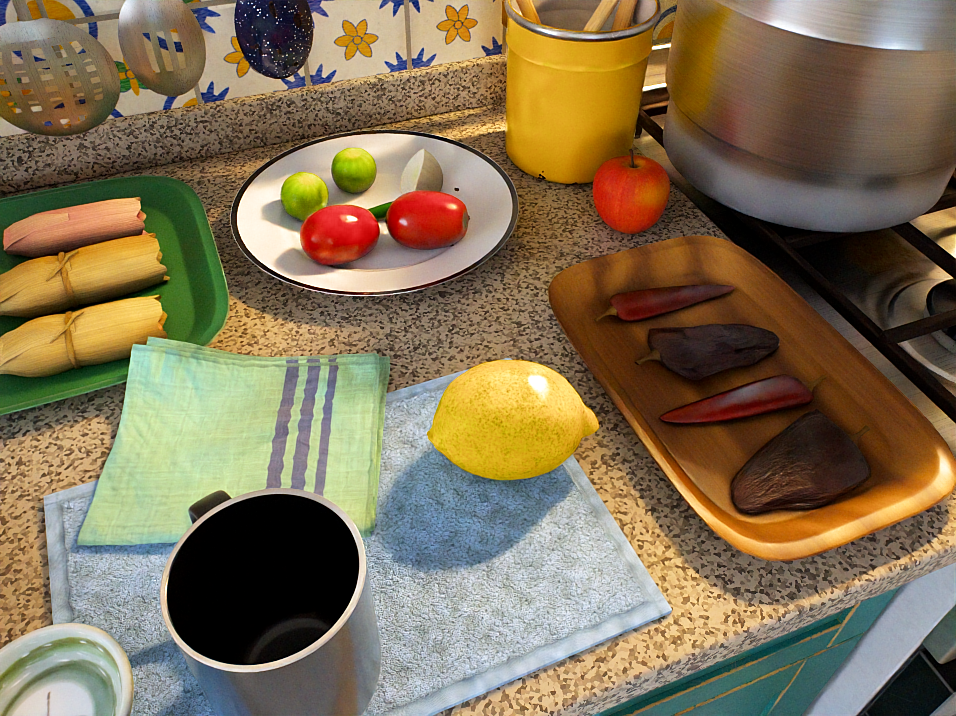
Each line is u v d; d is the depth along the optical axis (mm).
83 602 448
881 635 670
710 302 636
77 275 611
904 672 655
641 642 439
